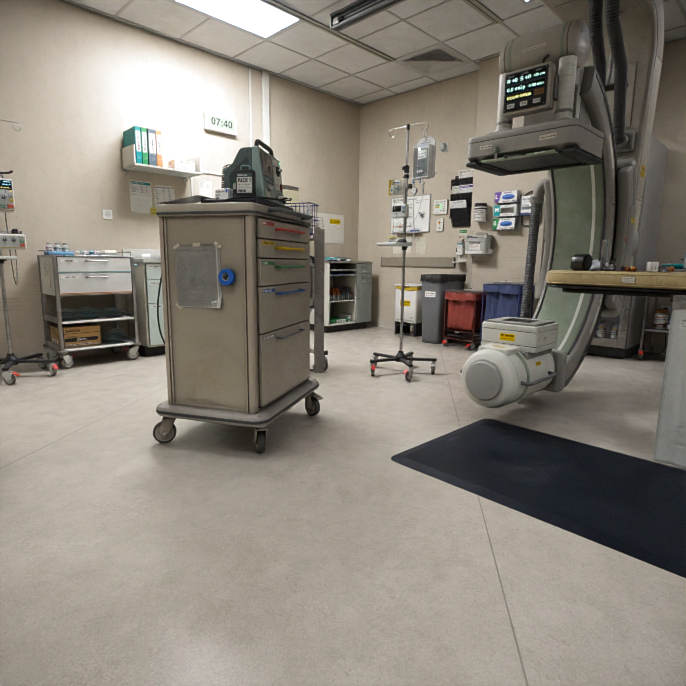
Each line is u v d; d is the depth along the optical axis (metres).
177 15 4.186
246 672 1.047
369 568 1.407
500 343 2.777
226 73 5.079
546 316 3.339
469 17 4.163
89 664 1.063
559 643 1.137
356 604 1.259
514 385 2.526
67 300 4.275
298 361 2.592
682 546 1.515
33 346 4.133
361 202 6.700
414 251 6.158
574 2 3.006
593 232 3.246
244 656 1.089
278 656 1.090
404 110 6.028
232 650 1.106
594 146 2.507
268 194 2.279
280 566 1.412
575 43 2.416
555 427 2.643
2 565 1.402
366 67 5.255
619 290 2.270
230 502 1.782
